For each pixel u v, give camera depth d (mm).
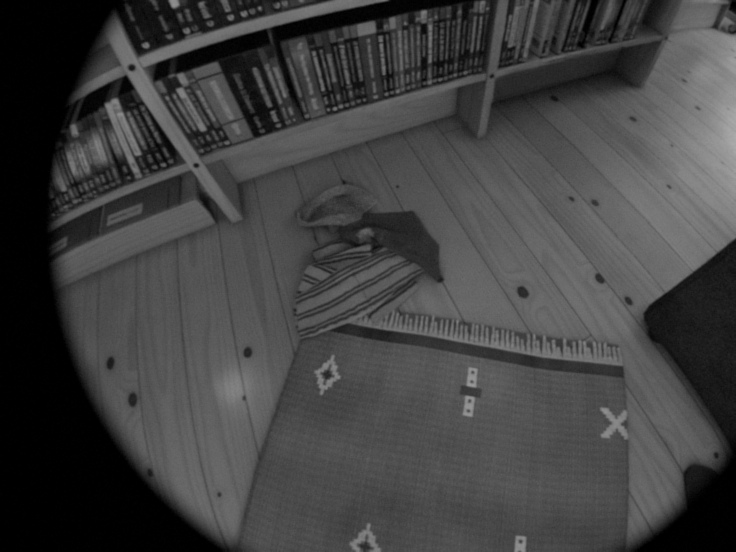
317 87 701
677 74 1325
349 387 635
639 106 1172
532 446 576
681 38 1546
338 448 573
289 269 786
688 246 828
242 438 579
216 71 577
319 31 614
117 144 574
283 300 742
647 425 593
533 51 927
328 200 871
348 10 668
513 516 511
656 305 628
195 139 656
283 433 583
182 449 558
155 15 459
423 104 1031
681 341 587
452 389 635
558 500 523
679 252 817
